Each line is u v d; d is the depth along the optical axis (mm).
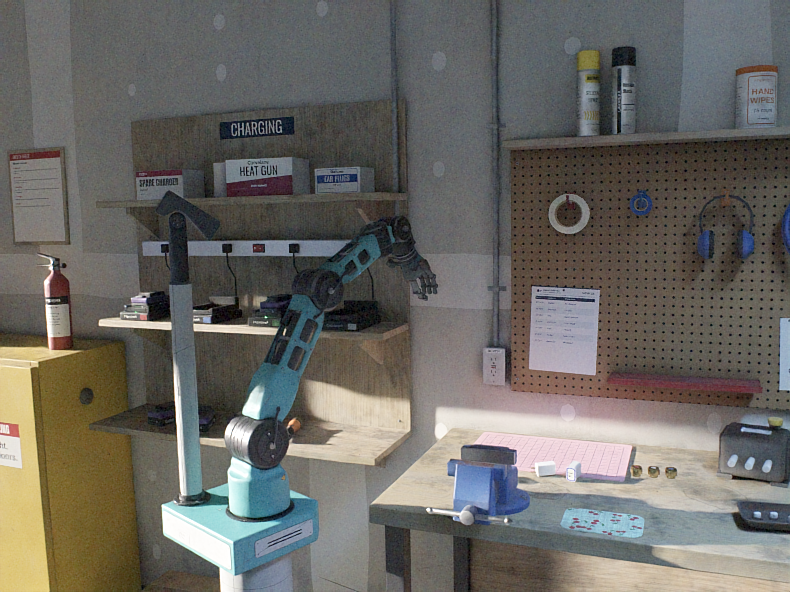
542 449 2123
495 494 1655
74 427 2621
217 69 2563
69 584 2607
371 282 2409
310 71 2430
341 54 2382
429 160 2310
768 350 1982
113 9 2705
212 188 2602
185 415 1744
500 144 2220
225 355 2659
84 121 2814
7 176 2999
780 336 1966
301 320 1733
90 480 2697
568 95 2130
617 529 1582
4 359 2528
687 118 2016
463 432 2316
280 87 2479
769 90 1840
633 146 2055
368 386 2455
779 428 1865
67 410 2589
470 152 2258
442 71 2263
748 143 1945
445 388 2374
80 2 2760
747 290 1985
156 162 2681
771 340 1976
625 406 2166
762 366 1992
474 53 2219
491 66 2204
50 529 2528
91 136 2808
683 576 2109
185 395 1739
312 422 2524
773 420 1865
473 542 2345
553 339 2200
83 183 2848
